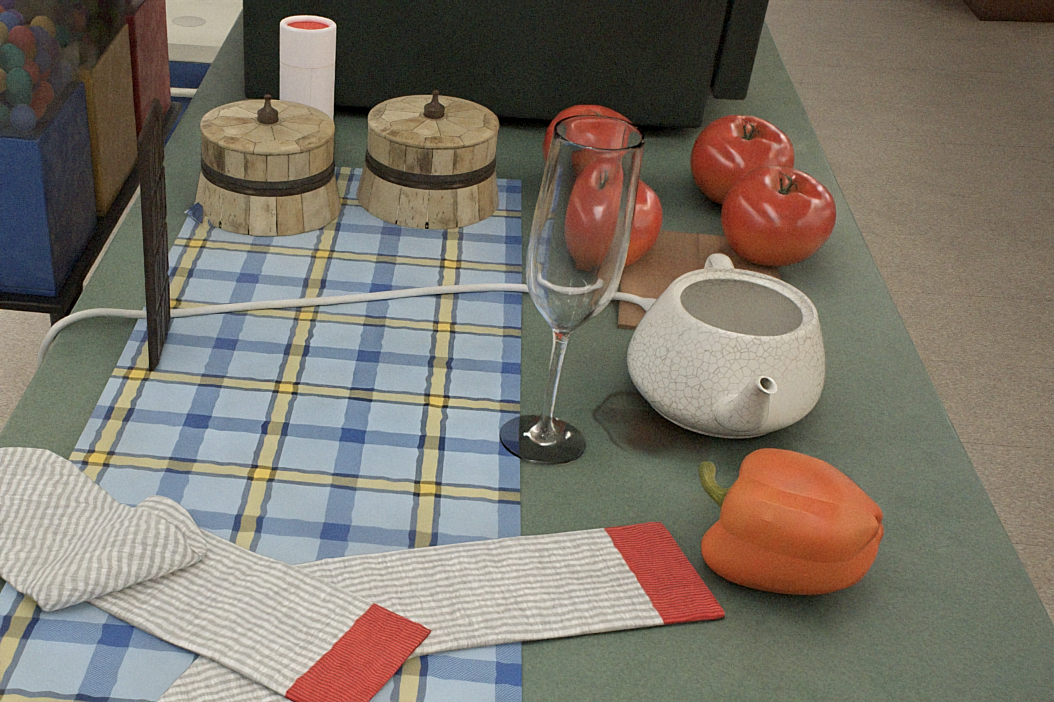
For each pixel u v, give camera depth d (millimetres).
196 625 725
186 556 753
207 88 1418
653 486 858
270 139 1110
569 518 826
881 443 908
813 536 727
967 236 3291
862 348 1012
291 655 705
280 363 965
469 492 843
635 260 1079
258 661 700
